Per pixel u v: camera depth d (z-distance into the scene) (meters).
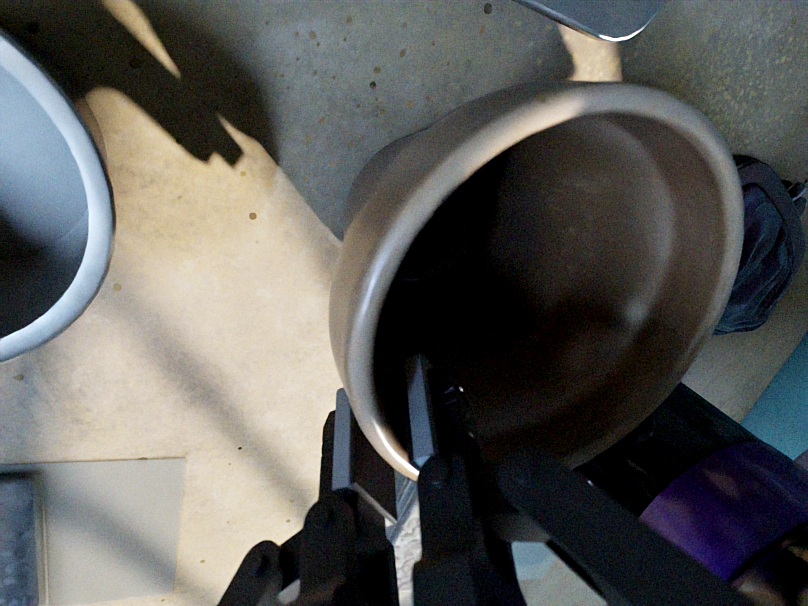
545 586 0.398
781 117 0.250
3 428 0.195
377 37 0.173
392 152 0.160
